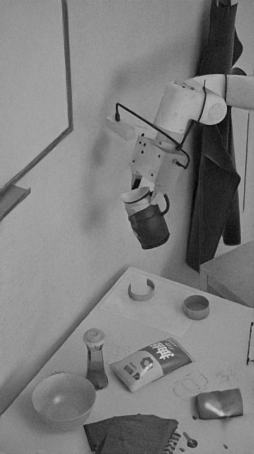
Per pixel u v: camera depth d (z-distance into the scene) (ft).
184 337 9.485
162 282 10.042
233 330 9.541
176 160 8.652
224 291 10.663
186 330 9.552
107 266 10.000
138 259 10.573
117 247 10.073
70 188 8.946
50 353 9.489
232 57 10.428
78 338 9.501
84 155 8.995
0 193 7.915
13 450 8.554
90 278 9.760
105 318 9.688
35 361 9.283
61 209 8.914
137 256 10.532
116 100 9.214
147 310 9.756
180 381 9.086
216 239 11.236
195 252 11.501
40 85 7.999
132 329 9.574
